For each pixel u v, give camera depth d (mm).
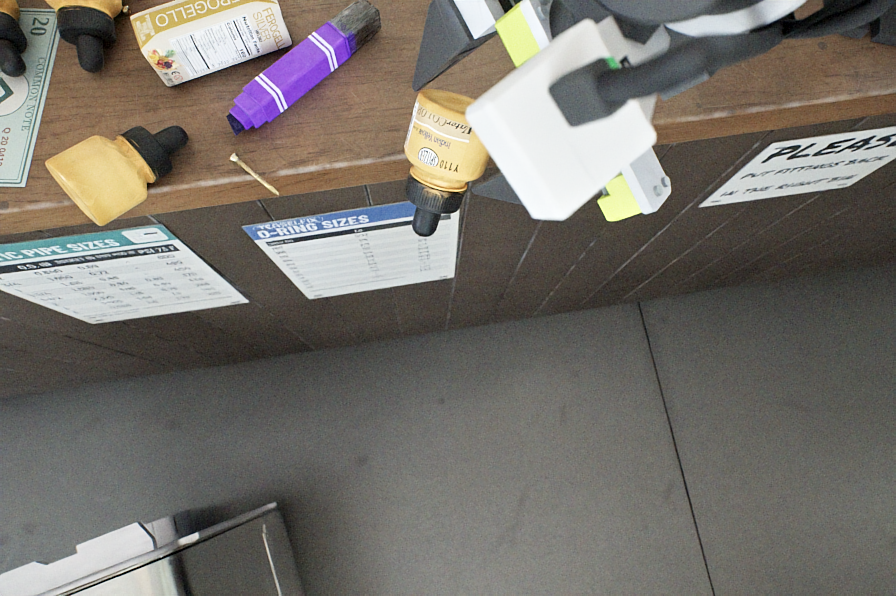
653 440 1245
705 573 1174
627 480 1221
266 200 485
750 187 637
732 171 586
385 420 1249
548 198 136
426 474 1220
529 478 1220
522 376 1279
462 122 289
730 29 169
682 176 578
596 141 136
